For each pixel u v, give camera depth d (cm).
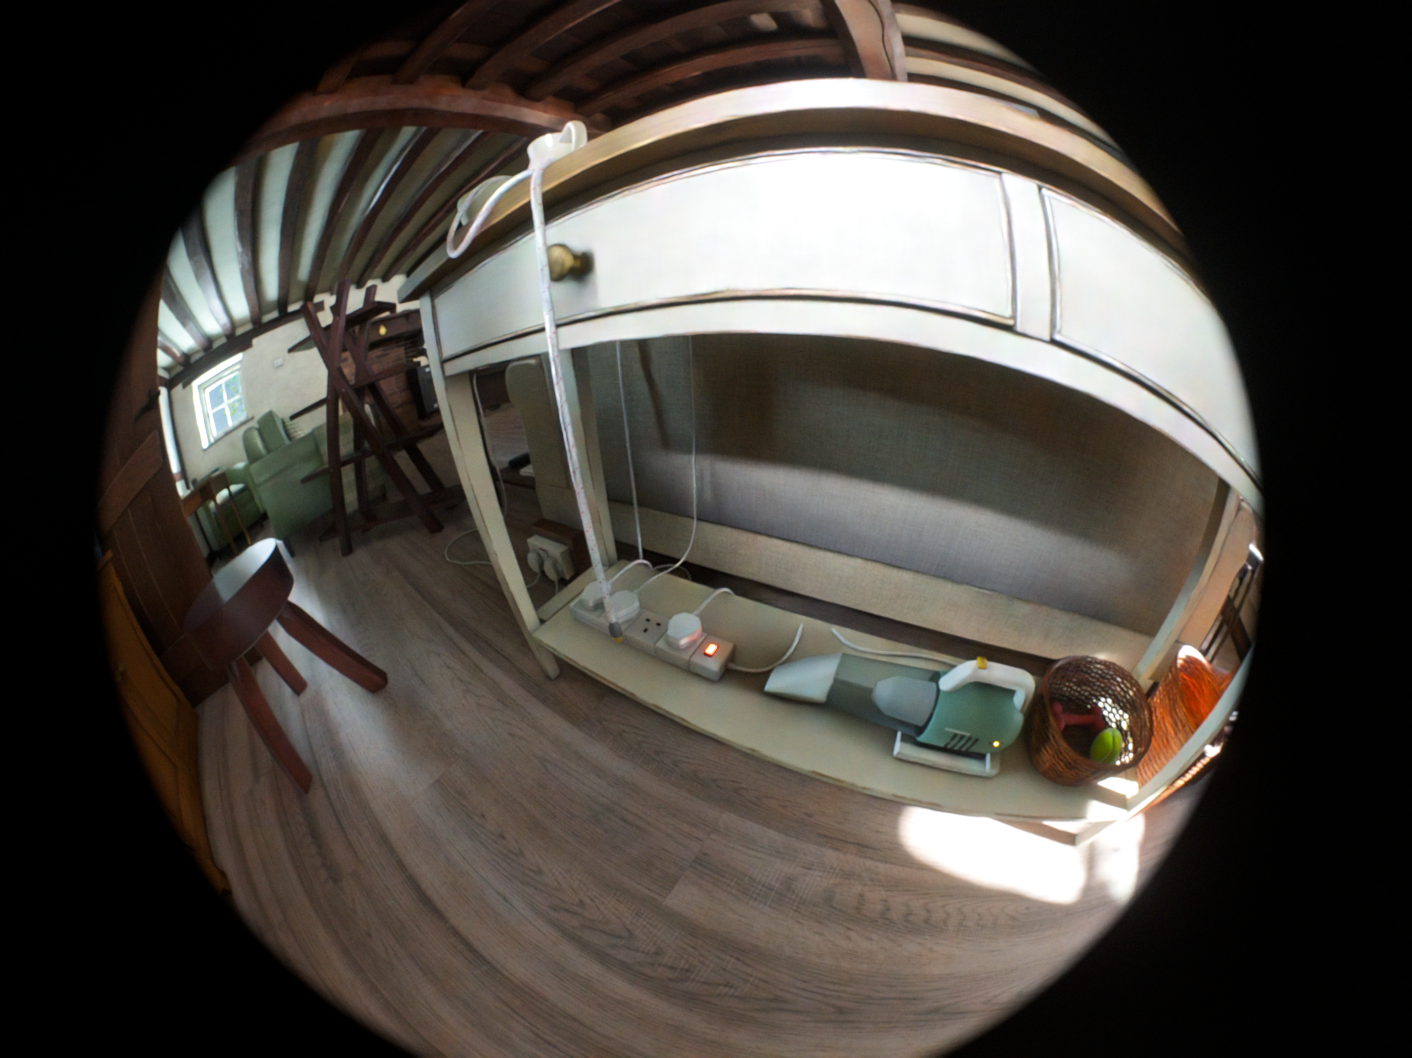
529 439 96.6
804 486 59.9
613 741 60.2
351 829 33.3
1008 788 26.5
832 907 29.6
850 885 32.1
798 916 29.5
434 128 61.2
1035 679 39.4
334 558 125.9
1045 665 54.8
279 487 116.5
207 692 38.2
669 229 17.7
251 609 32.5
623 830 45.0
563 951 25.1
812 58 44.2
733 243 16.5
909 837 36.1
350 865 26.2
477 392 122.3
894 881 30.3
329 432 100.2
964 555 48.6
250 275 64.7
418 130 58.0
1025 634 45.9
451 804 45.4
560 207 19.9
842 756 39.3
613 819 46.7
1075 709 30.2
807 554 66.5
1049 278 7.9
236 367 136.2
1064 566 37.0
